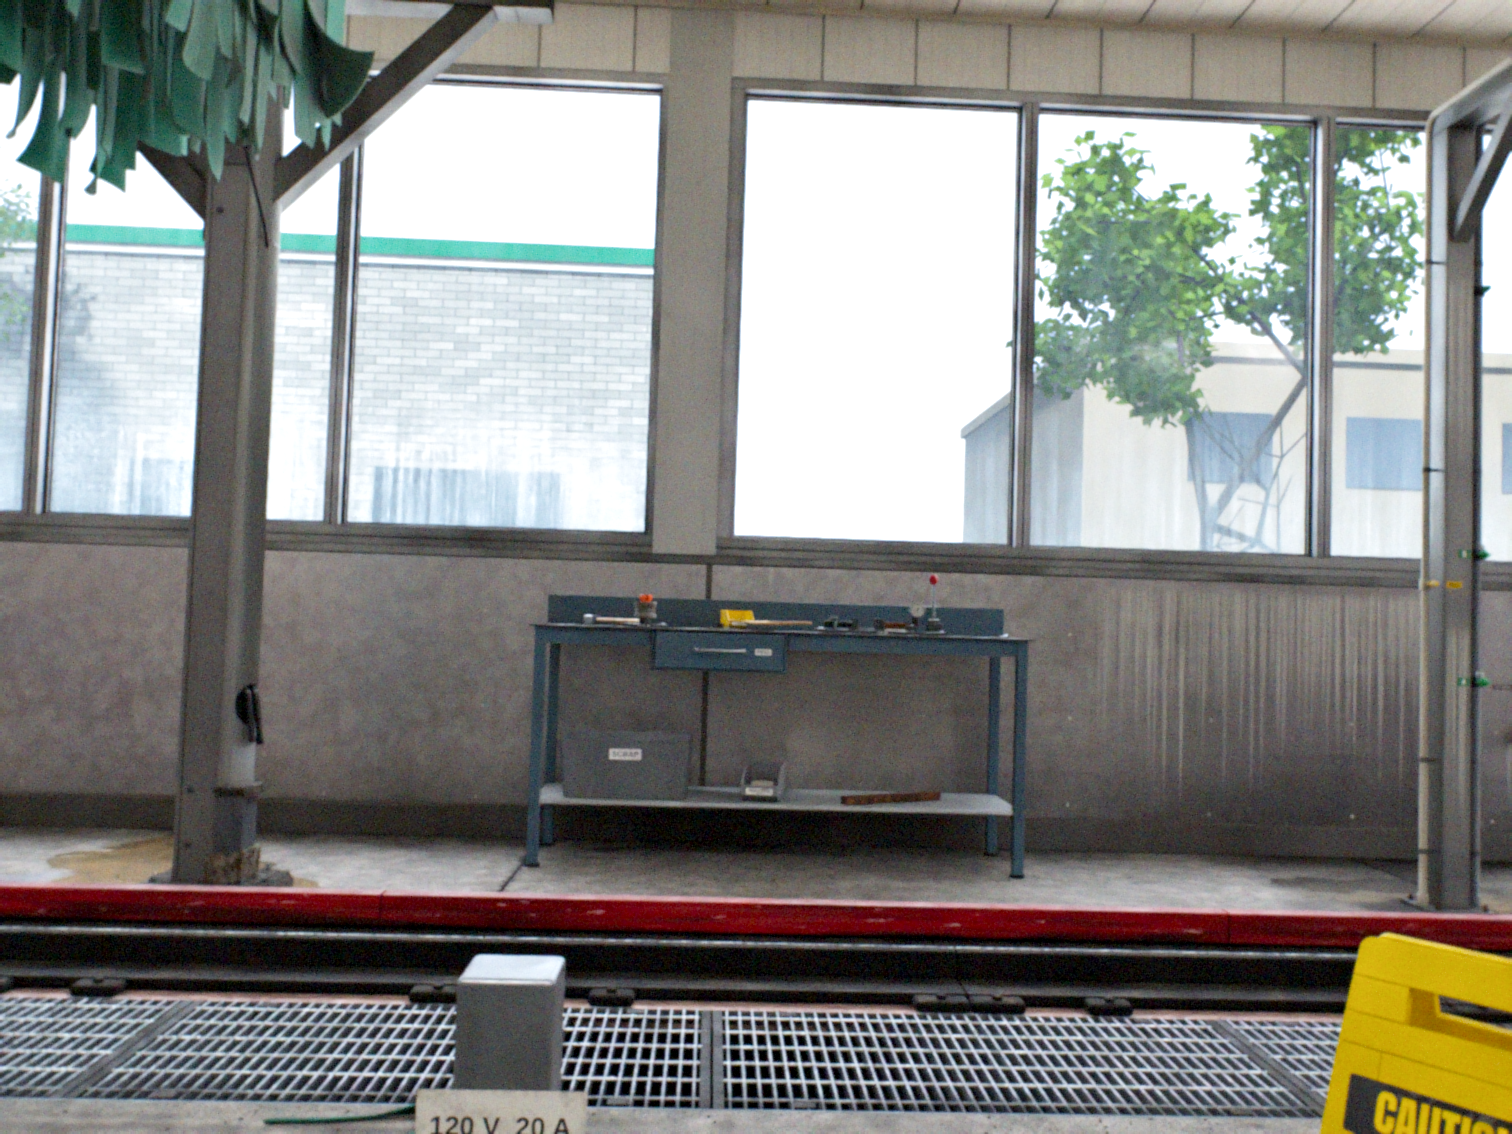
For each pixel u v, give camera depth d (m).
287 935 3.211
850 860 5.013
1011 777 5.423
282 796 5.291
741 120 5.501
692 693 5.382
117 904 3.546
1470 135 4.528
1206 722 5.469
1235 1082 2.707
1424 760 4.459
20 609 5.279
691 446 5.418
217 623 4.259
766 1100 2.475
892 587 5.437
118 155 2.997
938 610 5.287
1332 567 5.525
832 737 5.398
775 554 5.415
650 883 4.459
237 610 4.251
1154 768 5.451
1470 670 4.444
